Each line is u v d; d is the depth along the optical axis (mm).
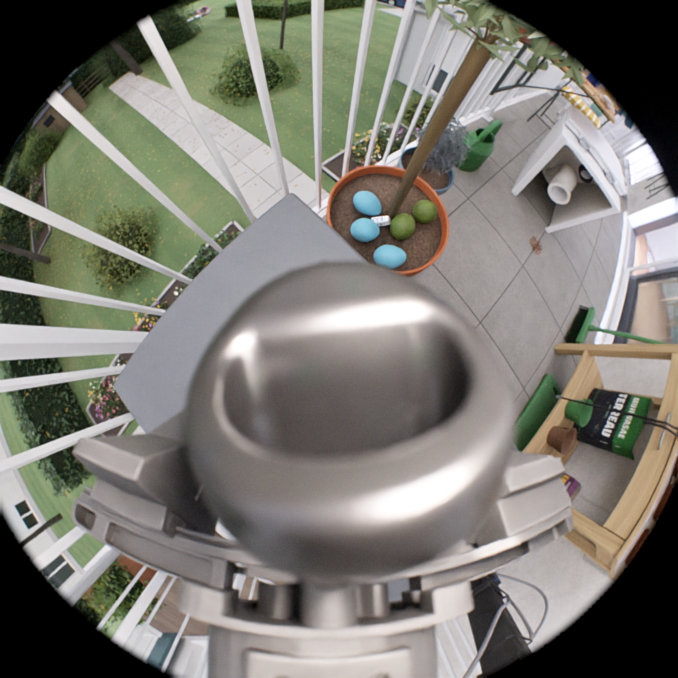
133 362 319
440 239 606
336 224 596
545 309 902
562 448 618
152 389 321
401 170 574
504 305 892
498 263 893
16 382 138
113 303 354
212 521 74
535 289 900
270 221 329
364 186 600
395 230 560
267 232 328
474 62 118
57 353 260
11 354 147
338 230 596
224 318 326
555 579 309
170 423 68
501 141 906
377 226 557
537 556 467
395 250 541
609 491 389
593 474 521
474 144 702
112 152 152
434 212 551
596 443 538
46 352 230
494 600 155
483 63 114
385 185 602
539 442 675
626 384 596
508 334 892
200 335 324
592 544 278
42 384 194
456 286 884
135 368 320
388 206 601
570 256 915
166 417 321
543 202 911
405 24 172
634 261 968
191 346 324
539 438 675
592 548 265
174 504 51
